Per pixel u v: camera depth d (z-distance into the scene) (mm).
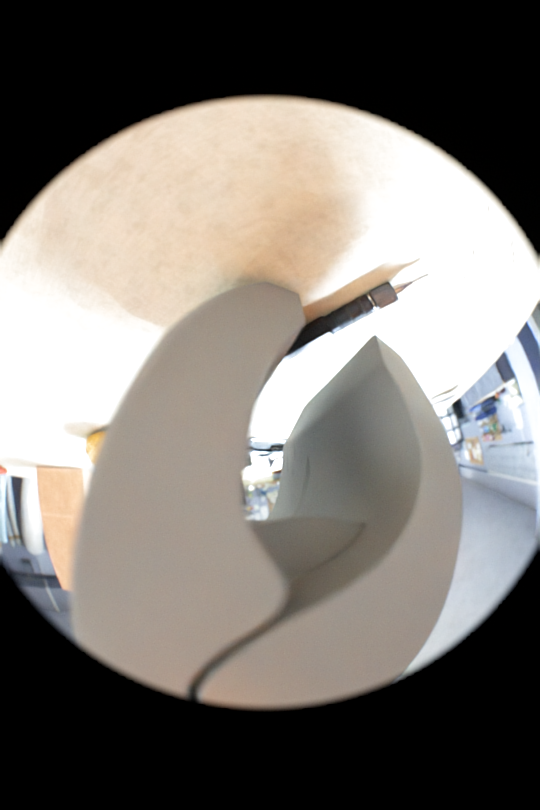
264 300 52
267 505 5361
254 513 4552
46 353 65
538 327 363
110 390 113
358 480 54
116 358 89
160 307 71
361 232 53
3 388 65
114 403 129
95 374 94
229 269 63
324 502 63
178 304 72
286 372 142
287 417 242
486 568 704
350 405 68
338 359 138
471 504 2185
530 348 681
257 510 4964
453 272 66
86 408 124
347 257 64
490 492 2066
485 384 1389
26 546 856
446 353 159
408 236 52
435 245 53
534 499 758
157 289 63
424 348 142
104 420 149
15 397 78
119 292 57
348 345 123
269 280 71
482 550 990
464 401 2084
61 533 239
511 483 1401
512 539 716
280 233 53
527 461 1050
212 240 51
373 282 76
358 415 63
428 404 55
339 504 55
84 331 66
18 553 734
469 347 153
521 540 571
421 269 68
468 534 1471
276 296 57
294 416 244
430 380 231
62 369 80
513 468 1396
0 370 53
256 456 487
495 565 634
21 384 72
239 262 61
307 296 81
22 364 61
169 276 59
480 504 1963
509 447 1521
